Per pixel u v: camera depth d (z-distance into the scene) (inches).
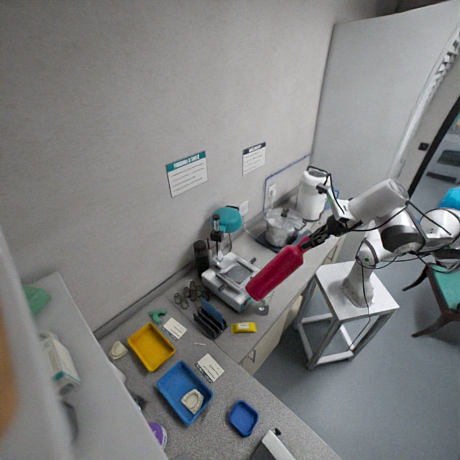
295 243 52.50
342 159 69.08
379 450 50.70
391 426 53.89
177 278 48.00
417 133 92.98
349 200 26.54
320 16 47.77
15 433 5.62
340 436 52.34
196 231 47.30
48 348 16.80
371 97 55.42
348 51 53.80
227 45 33.26
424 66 46.59
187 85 31.40
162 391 30.33
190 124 34.96
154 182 34.59
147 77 26.71
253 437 27.49
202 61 31.38
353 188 71.18
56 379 15.21
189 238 46.51
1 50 17.83
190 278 49.31
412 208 135.39
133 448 14.39
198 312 40.51
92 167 26.44
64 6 19.28
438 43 44.19
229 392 31.73
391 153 58.65
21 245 23.79
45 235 25.27
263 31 37.36
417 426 54.09
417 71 47.57
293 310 74.40
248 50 36.77
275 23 38.63
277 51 42.21
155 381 32.73
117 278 36.37
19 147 20.50
